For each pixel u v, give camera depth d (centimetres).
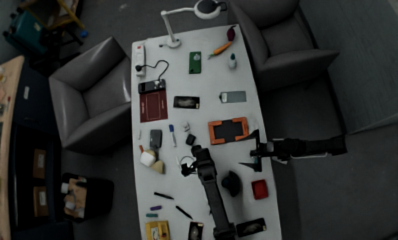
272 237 93.6
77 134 130.6
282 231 163.7
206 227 98.6
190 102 117.3
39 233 129.1
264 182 99.2
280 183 176.3
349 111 166.7
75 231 179.0
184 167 94.0
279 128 190.4
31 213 149.1
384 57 111.0
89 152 156.0
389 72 109.0
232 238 74.3
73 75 150.6
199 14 102.5
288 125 190.3
